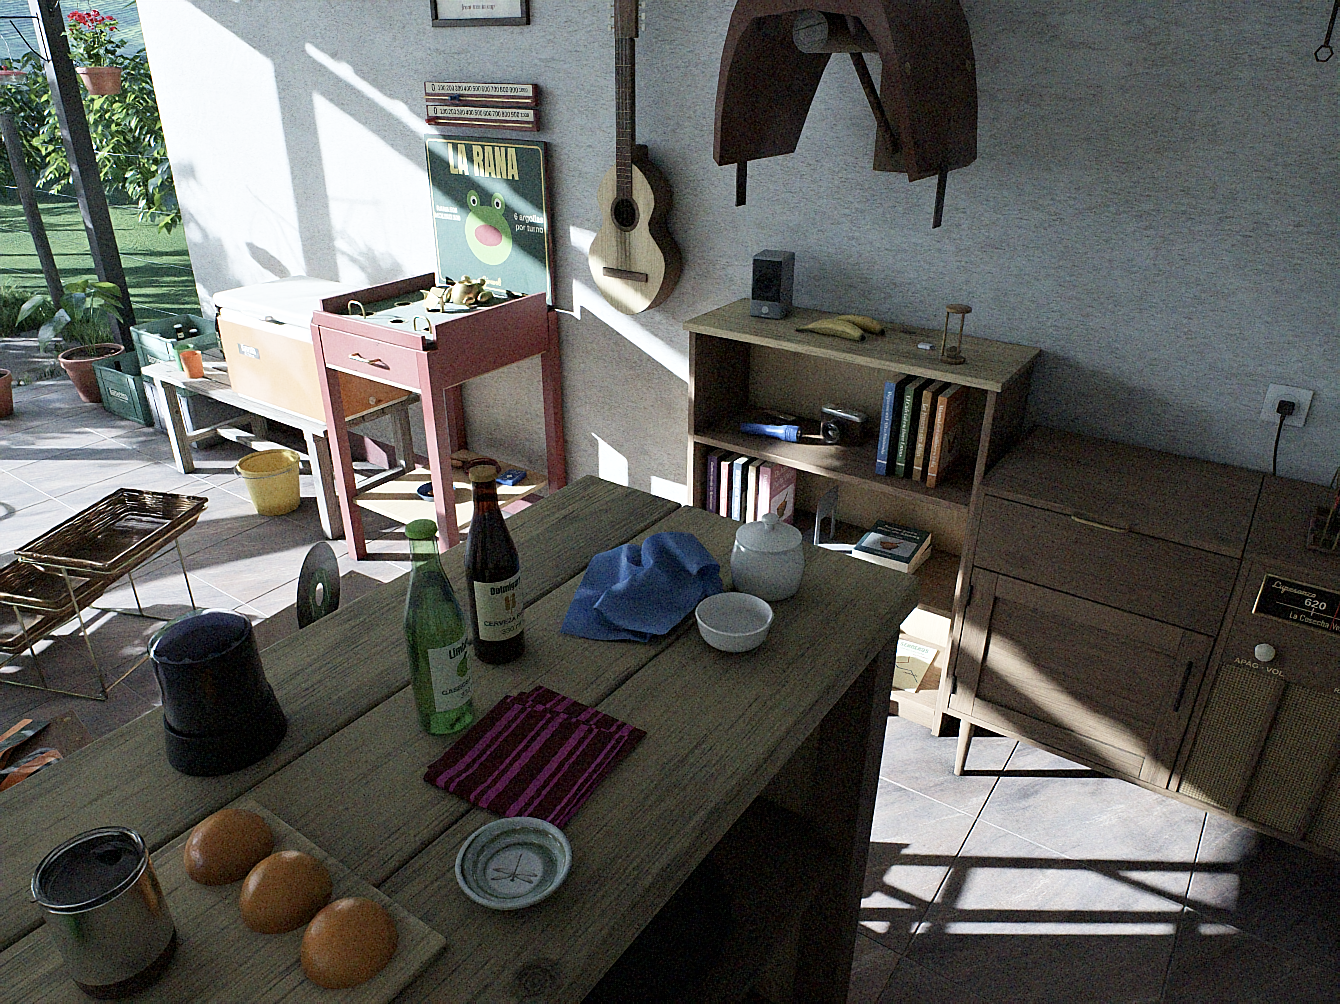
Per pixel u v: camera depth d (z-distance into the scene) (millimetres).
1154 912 1922
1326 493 1897
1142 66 1868
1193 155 1875
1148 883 1991
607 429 3114
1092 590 1877
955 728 2452
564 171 2820
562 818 832
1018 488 1918
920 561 2453
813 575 1219
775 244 2502
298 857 740
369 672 1031
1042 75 1981
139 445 4173
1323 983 1765
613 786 874
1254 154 1814
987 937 1873
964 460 2366
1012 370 2040
